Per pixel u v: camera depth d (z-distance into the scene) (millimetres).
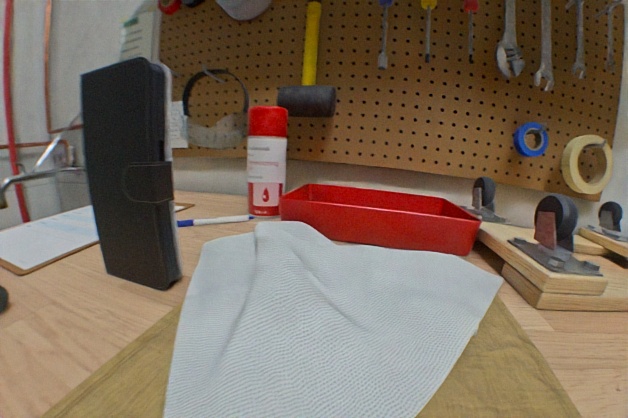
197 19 445
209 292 179
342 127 462
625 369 98
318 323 133
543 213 204
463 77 382
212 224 349
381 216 286
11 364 82
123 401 86
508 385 105
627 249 256
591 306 162
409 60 396
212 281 196
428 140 433
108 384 92
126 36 509
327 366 116
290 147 496
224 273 210
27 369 84
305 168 524
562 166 352
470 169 430
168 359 115
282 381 105
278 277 145
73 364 97
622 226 385
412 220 280
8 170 555
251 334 119
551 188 398
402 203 435
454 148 426
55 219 310
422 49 384
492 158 413
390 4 335
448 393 105
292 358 117
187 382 102
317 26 371
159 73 136
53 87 621
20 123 563
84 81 135
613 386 90
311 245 215
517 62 312
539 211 211
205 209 429
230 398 88
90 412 76
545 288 167
